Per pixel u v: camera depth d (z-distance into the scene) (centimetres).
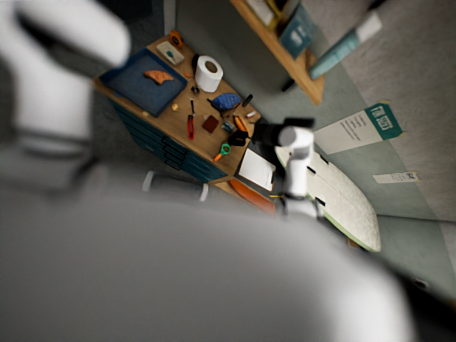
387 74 54.3
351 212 94.6
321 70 47.3
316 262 7.1
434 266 107.4
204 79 69.0
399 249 126.1
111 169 107.0
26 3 13.3
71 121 19.2
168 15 67.4
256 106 93.9
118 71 54.5
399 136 72.0
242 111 88.5
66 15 15.0
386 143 78.4
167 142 75.9
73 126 19.6
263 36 41.2
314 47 56.3
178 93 64.6
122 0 123.1
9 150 17.6
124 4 126.4
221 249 5.2
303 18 39.0
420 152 74.9
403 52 47.9
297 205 38.3
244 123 80.7
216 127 74.9
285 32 40.8
